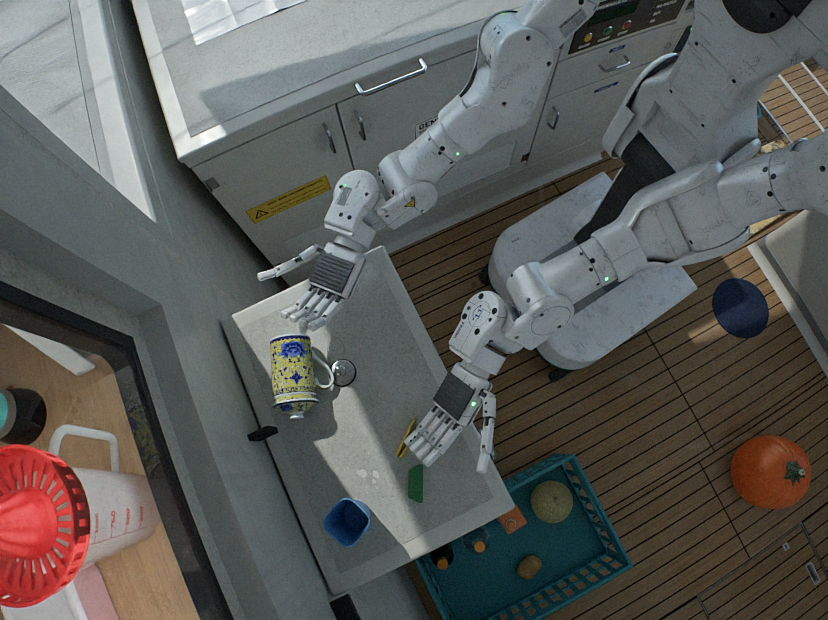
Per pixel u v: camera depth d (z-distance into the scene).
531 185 2.032
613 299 1.505
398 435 0.865
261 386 0.891
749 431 1.751
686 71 0.647
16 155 0.451
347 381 0.886
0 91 0.454
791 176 0.541
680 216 0.672
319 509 0.831
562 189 2.032
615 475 1.720
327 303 0.835
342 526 0.794
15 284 0.437
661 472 1.719
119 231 0.651
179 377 0.666
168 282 0.761
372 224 0.866
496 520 1.675
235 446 0.729
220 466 0.643
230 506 0.619
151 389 0.636
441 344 1.859
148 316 0.691
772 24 0.469
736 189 0.611
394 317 0.923
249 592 0.589
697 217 0.649
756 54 0.523
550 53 0.655
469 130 0.753
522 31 0.632
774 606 1.575
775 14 0.463
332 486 0.842
